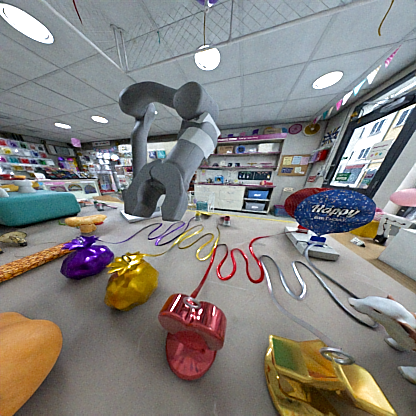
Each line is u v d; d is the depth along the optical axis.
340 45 0.938
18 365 0.078
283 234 0.346
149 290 0.152
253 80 1.295
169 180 0.176
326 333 0.127
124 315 0.139
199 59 1.075
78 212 0.468
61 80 1.346
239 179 2.898
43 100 1.721
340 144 1.756
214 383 0.095
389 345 0.118
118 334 0.123
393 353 0.113
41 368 0.084
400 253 0.654
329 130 2.050
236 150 2.596
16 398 0.074
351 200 0.210
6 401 0.071
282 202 2.835
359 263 0.233
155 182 0.187
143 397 0.088
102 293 0.165
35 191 0.421
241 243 0.295
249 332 0.126
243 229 0.374
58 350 0.096
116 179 5.114
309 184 2.401
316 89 1.405
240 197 2.658
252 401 0.087
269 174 2.666
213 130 0.237
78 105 1.830
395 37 0.878
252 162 2.689
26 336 0.087
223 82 1.328
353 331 0.129
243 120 2.211
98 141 3.767
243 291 0.171
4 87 1.473
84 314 0.139
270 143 2.462
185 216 0.484
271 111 1.891
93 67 1.174
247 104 1.722
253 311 0.146
